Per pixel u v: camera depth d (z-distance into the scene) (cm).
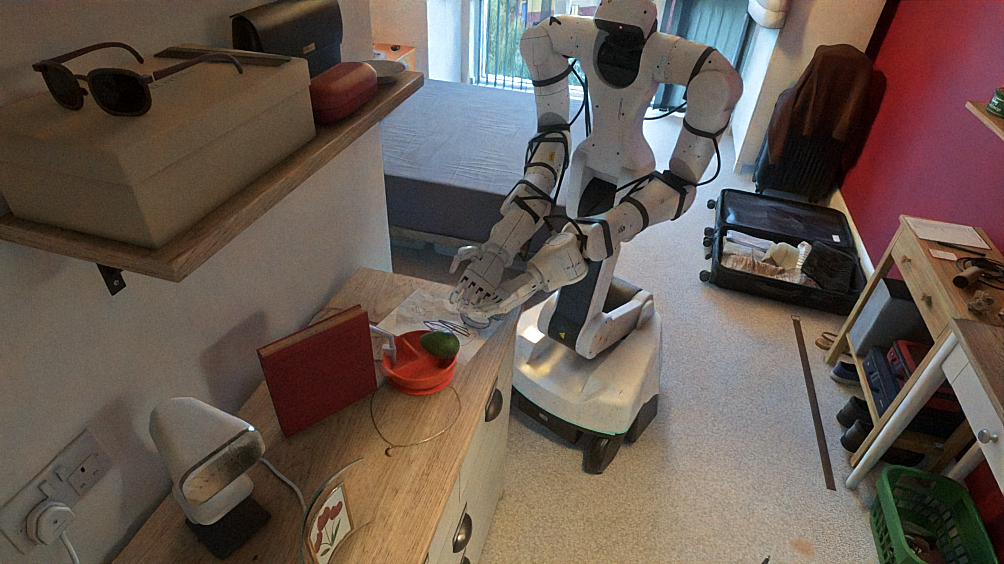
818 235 312.0
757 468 201.0
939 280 171.1
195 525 86.6
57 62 57.8
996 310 160.1
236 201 64.4
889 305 205.1
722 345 252.1
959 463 178.7
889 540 175.1
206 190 60.9
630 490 191.8
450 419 106.9
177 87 63.0
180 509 89.8
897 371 197.8
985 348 143.7
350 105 83.9
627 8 120.6
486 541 175.2
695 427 214.6
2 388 64.0
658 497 190.1
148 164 52.3
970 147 219.8
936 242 189.0
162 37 75.4
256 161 68.0
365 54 129.7
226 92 62.3
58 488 72.9
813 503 190.7
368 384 108.8
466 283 118.8
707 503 189.1
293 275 119.6
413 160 268.1
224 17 85.4
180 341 90.8
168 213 56.4
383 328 126.1
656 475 197.0
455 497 107.9
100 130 53.0
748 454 205.7
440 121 308.2
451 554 116.8
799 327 264.1
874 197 298.4
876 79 327.5
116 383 79.9
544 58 140.2
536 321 202.0
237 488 81.4
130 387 82.6
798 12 327.9
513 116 319.0
